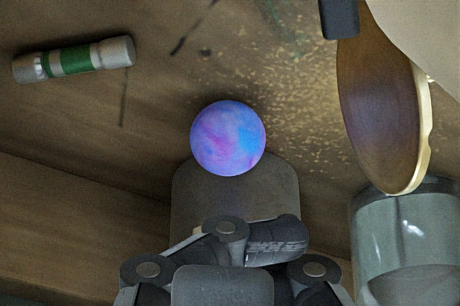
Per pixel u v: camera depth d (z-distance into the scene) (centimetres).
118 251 43.6
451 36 16.8
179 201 42.6
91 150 42.8
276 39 36.0
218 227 26.8
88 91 38.8
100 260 42.7
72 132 41.5
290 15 34.8
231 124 37.2
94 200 44.3
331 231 50.3
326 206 47.8
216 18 34.9
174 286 14.3
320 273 28.4
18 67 35.6
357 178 45.4
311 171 44.7
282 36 35.9
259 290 14.2
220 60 37.1
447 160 44.0
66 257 41.6
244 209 40.6
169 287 24.2
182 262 25.2
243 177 41.6
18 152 42.9
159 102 39.6
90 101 39.4
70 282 41.0
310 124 41.2
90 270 42.0
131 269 24.6
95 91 38.8
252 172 41.9
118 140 42.1
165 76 38.0
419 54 18.6
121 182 45.4
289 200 42.4
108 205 44.7
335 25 27.9
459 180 45.7
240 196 41.0
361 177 45.3
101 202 44.5
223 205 40.7
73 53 35.3
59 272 41.0
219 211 40.6
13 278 39.5
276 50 36.6
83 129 41.3
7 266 39.5
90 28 35.3
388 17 19.1
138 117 40.5
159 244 45.3
